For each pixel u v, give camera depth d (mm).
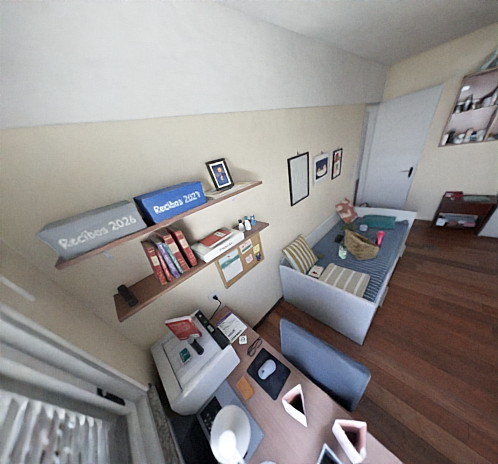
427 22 1419
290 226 1796
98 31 558
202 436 727
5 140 502
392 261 1777
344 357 698
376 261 1779
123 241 602
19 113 500
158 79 699
